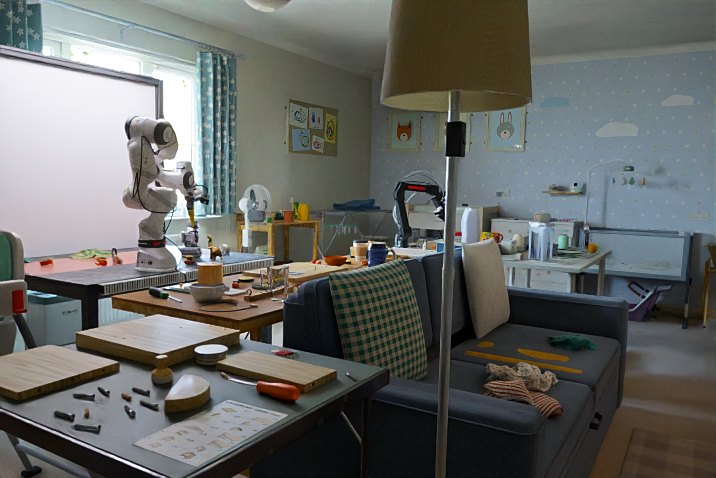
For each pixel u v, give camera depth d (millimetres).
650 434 2758
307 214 5401
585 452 2077
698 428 2845
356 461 1578
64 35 3687
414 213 6160
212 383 1264
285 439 1056
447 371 1206
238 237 5095
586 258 3544
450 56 1015
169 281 2620
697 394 3326
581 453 1999
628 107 5515
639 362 3928
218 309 1910
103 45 3936
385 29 4973
